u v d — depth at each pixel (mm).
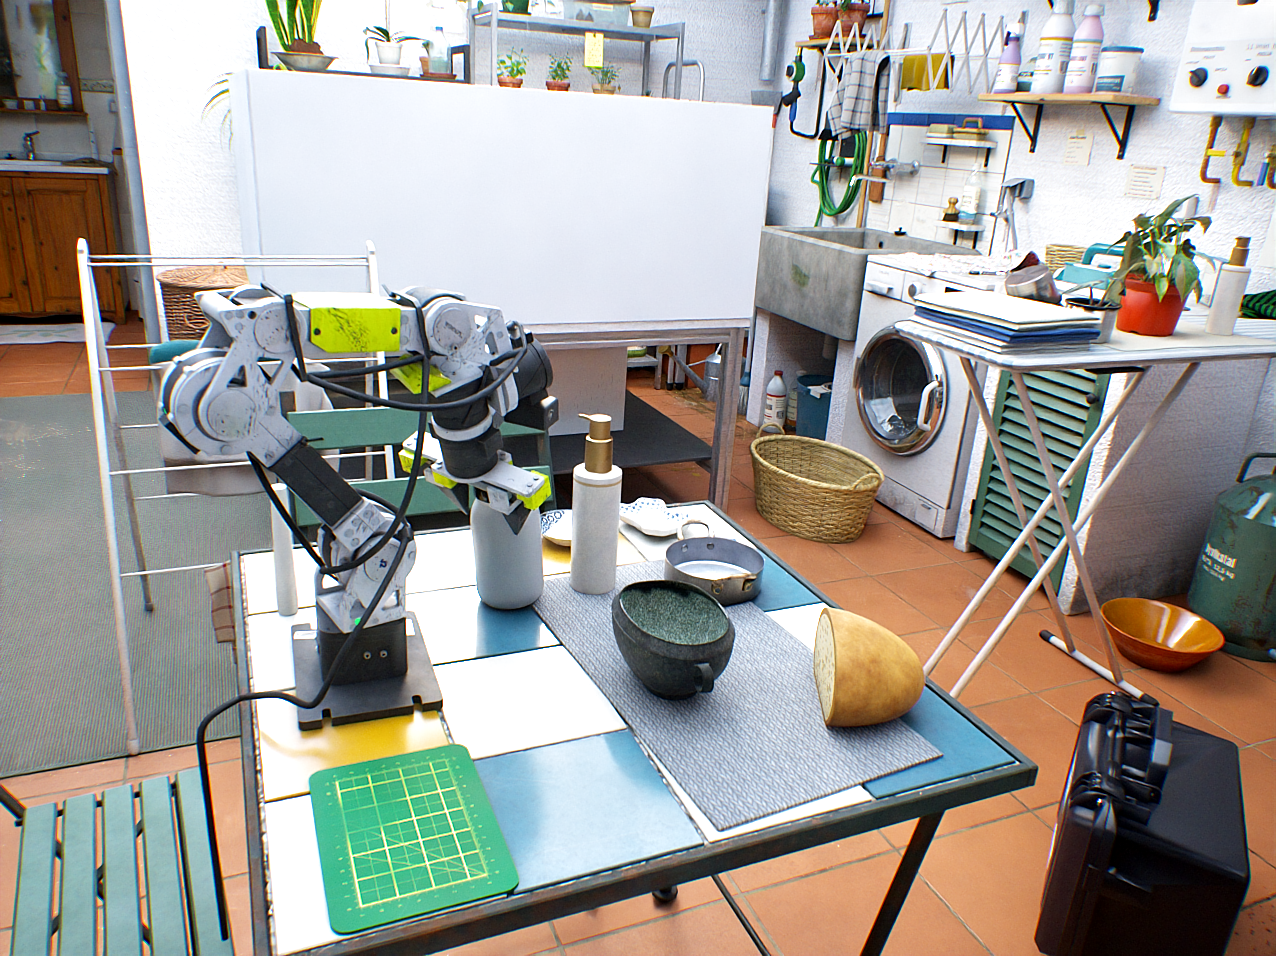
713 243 2755
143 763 1876
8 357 4579
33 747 1895
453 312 830
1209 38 2531
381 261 2397
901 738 879
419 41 4142
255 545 2808
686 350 4674
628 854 724
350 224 2337
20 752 1878
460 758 815
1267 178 2546
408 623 1009
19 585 2502
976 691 2300
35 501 3010
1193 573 2862
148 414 3884
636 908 1604
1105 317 1875
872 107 3529
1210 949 1397
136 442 3568
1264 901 1705
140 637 2299
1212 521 2555
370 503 846
